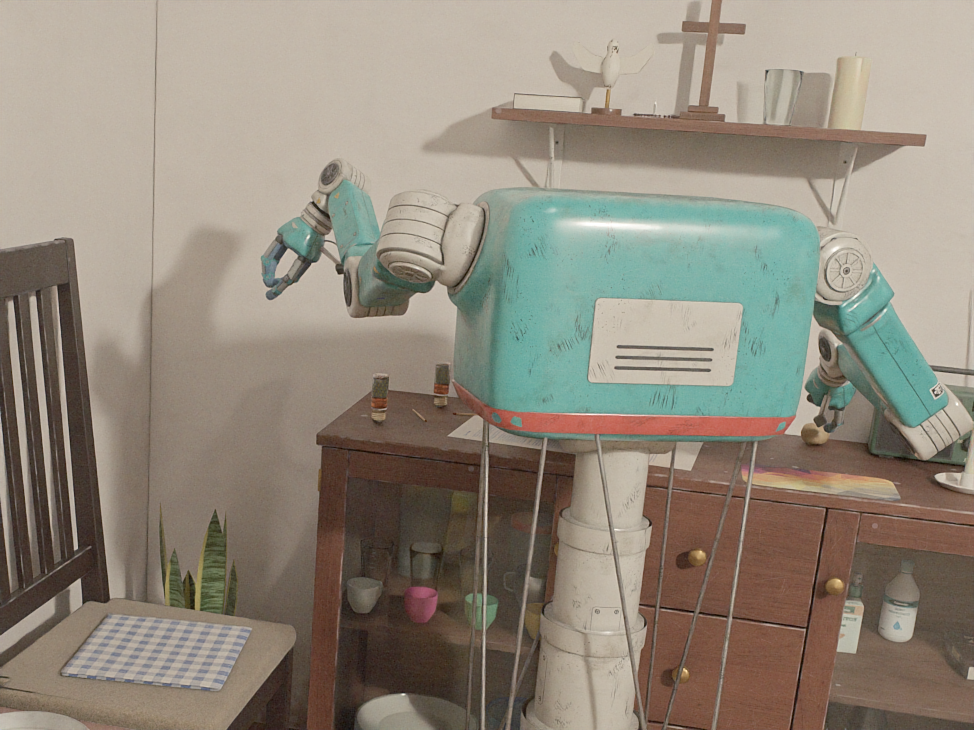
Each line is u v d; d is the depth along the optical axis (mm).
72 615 2272
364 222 2070
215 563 2573
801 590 2113
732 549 2124
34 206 2205
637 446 1704
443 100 2493
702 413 1626
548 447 2245
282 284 2195
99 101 2394
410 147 2530
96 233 2449
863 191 2353
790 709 2167
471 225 1615
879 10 2275
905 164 2326
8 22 2051
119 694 1983
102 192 2453
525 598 1667
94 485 2312
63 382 2392
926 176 2322
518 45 2435
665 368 1597
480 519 1870
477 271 1606
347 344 2659
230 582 2645
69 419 2279
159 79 2617
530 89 2449
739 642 2160
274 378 2716
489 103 2474
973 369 2383
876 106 2314
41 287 2120
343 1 2492
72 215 2345
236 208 2645
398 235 1627
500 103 2469
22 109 2126
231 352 2725
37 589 2139
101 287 2499
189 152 2640
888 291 1743
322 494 2274
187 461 2812
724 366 1611
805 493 2068
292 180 2603
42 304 2138
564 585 1776
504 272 1558
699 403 1621
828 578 2098
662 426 1621
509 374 1578
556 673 1793
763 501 2093
